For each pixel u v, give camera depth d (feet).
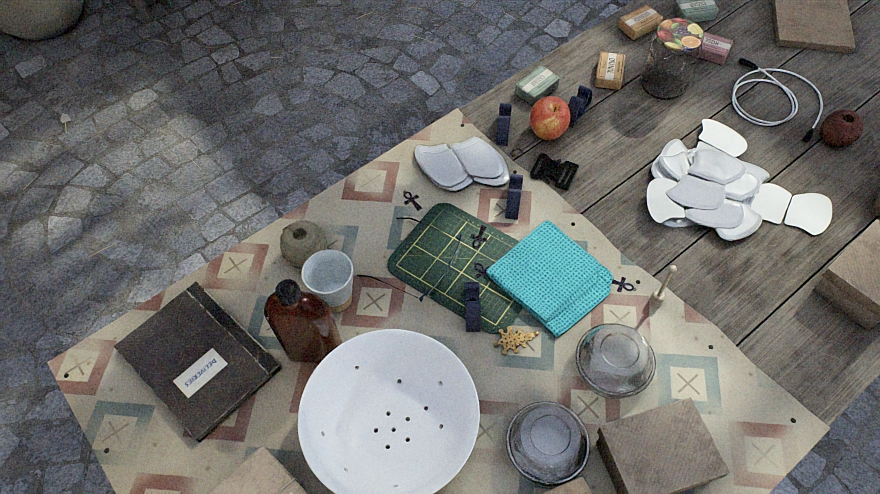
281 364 3.526
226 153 7.656
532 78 4.449
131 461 3.281
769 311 3.614
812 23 4.707
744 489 3.134
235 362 3.478
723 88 4.481
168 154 7.674
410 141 4.308
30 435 5.994
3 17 8.342
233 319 3.608
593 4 8.826
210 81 8.270
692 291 3.690
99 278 6.830
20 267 6.925
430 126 4.371
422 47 8.486
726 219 3.839
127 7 9.065
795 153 4.176
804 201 3.967
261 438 3.323
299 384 3.465
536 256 3.772
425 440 3.258
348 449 3.222
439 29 8.655
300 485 2.981
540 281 3.688
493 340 3.565
